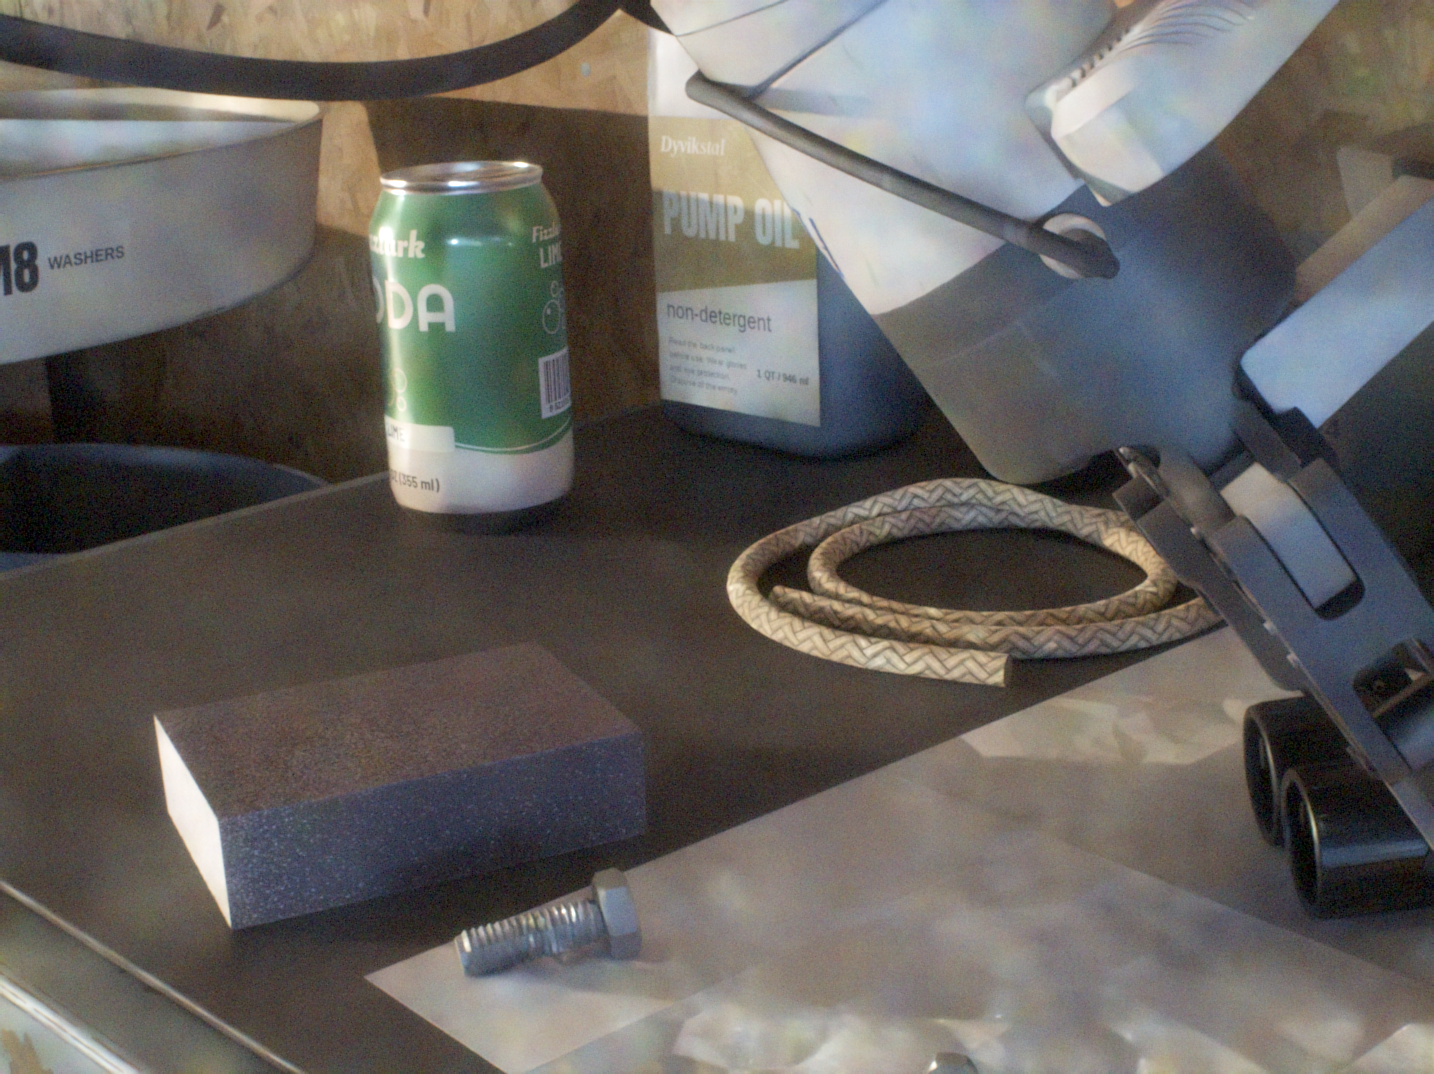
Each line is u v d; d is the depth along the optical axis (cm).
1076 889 45.0
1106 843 47.1
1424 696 37.6
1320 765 42.8
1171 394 38.8
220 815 44.1
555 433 72.0
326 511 75.6
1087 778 50.6
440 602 65.3
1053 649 58.1
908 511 69.7
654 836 48.4
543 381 71.0
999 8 37.7
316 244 128.4
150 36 136.6
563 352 72.0
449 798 46.0
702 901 45.2
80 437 156.7
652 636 61.6
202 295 91.3
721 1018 40.4
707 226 80.0
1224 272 39.0
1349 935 42.5
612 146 107.2
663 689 57.4
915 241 38.9
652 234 106.7
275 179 95.1
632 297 108.9
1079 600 63.2
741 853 47.4
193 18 132.4
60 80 142.2
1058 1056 38.6
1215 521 39.0
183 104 120.1
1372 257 40.7
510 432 70.6
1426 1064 37.8
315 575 68.4
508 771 46.5
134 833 49.6
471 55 23.8
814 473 78.1
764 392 80.1
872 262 39.9
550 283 70.6
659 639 61.3
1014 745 52.7
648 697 56.9
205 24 131.6
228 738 48.2
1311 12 36.1
